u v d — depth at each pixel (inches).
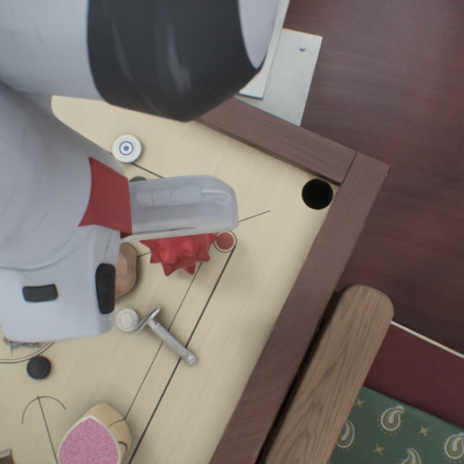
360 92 46.22
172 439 20.51
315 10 47.40
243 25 5.26
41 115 7.69
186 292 21.20
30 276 8.82
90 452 18.96
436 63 46.19
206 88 5.72
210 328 20.97
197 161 21.86
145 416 20.67
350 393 21.65
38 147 6.61
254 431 19.67
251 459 19.55
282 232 21.30
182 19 4.73
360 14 47.13
